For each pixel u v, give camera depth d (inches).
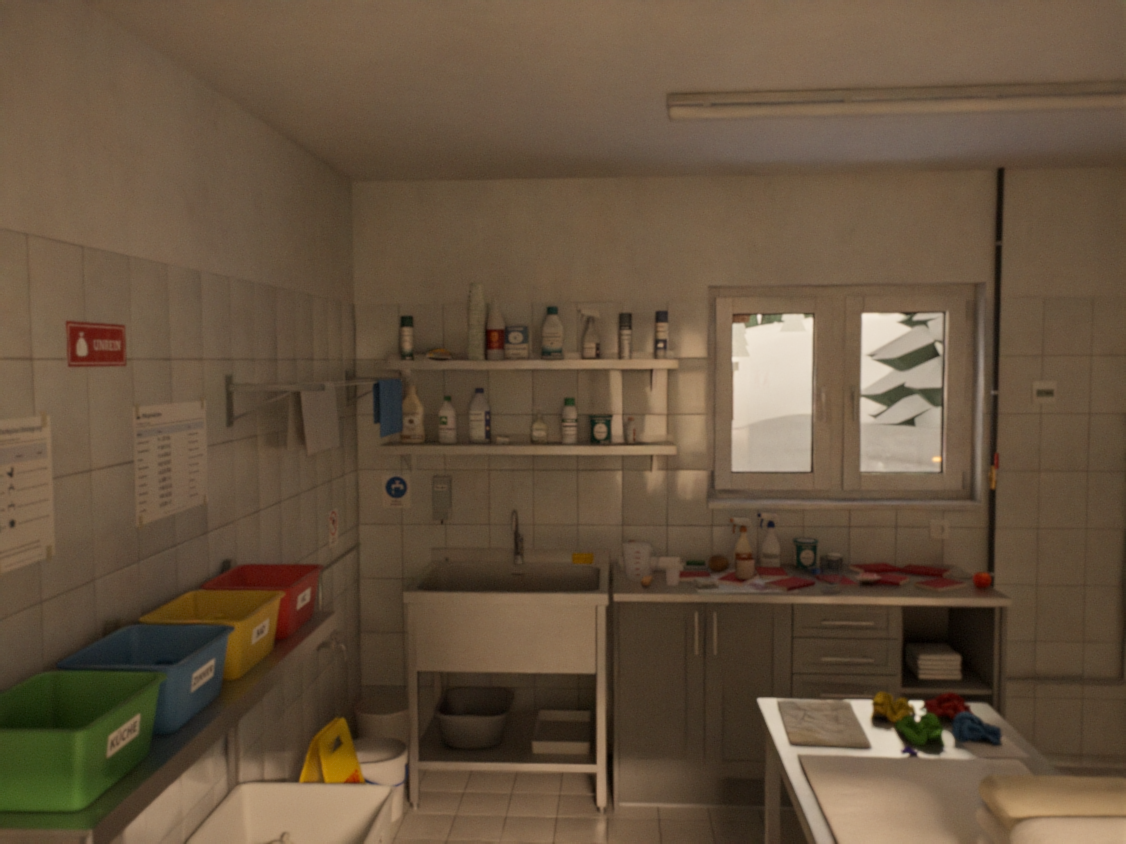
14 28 76.50
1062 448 167.31
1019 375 166.97
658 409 171.13
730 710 151.64
